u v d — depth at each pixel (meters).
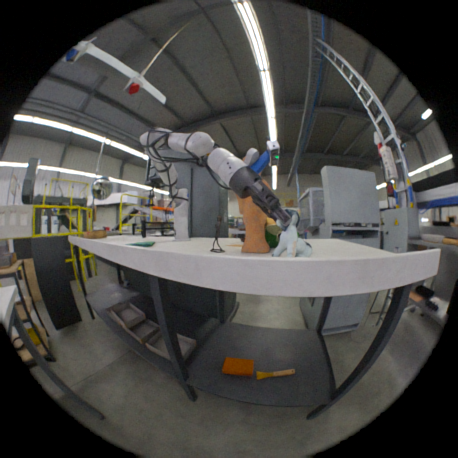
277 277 0.180
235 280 0.203
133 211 6.524
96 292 1.013
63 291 0.669
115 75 0.303
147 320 0.770
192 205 1.169
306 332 0.652
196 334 0.733
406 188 0.406
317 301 0.910
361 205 0.706
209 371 0.447
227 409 0.339
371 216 0.678
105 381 0.308
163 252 0.253
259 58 1.018
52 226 0.697
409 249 0.363
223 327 0.815
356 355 0.451
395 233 0.508
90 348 0.518
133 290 1.254
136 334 0.629
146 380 0.469
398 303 0.119
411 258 0.084
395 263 0.103
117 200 7.271
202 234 1.147
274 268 0.182
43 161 2.347
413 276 0.078
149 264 0.272
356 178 0.701
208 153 0.364
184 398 0.399
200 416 0.279
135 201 8.722
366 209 0.691
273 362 0.477
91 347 0.534
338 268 0.148
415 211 0.320
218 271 0.212
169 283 1.126
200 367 0.470
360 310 0.703
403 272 0.093
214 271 0.215
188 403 0.365
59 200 1.289
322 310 0.632
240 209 0.467
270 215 0.329
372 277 0.124
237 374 0.421
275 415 0.253
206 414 0.298
